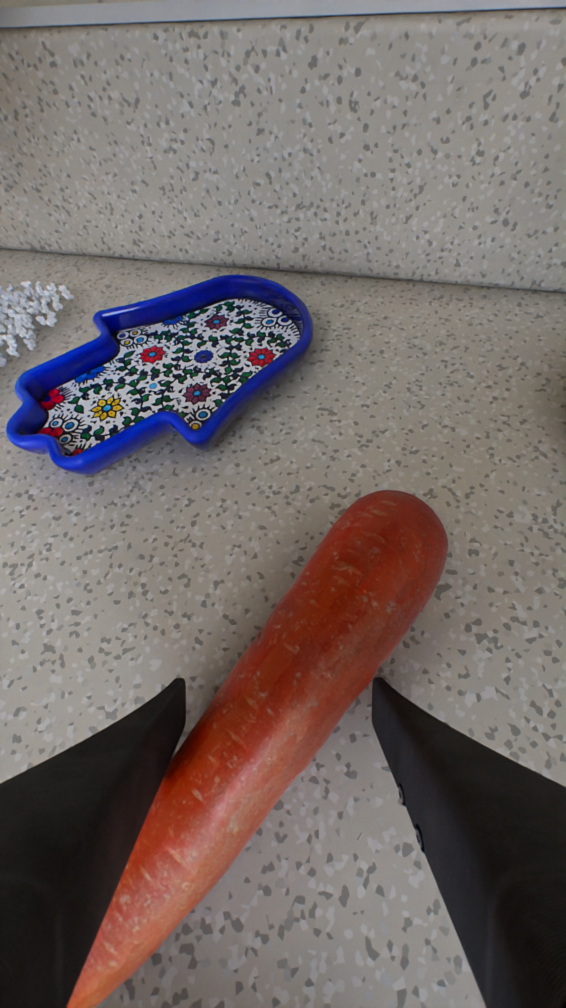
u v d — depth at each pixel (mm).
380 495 120
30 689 134
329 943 100
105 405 191
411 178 191
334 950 99
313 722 96
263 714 94
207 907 105
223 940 101
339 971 97
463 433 177
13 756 125
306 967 98
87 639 142
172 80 180
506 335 206
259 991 96
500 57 152
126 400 192
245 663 105
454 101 165
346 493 165
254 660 103
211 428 165
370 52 159
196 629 141
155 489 172
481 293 225
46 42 180
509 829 59
